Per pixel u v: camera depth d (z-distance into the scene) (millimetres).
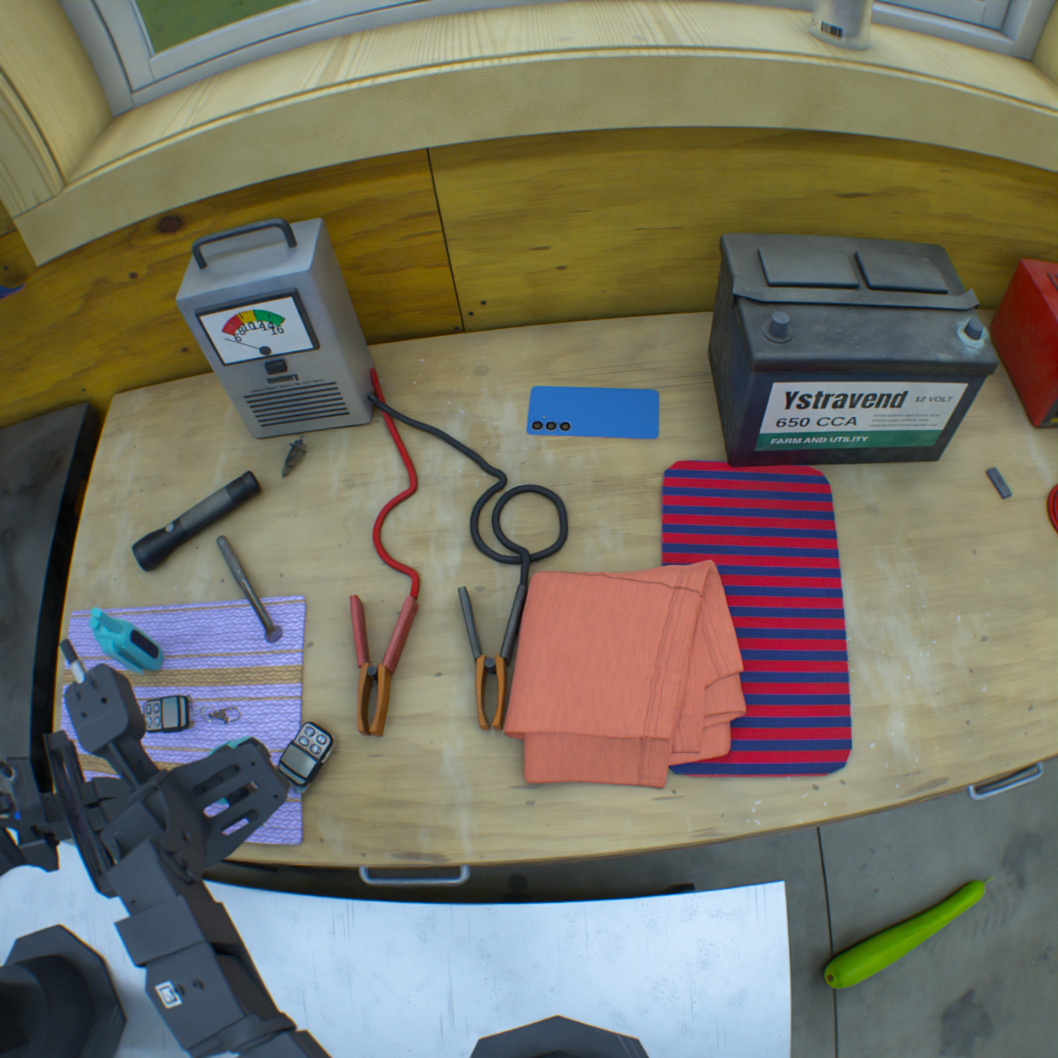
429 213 746
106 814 461
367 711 676
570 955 638
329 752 650
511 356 875
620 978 624
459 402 845
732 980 615
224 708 671
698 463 790
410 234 769
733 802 626
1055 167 652
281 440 833
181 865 299
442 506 781
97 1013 553
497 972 630
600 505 774
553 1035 587
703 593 690
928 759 629
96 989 568
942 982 1189
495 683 688
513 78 592
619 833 618
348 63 599
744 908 652
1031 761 615
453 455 811
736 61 583
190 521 753
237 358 696
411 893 1376
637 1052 573
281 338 682
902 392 673
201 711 665
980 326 619
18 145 494
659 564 740
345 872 1397
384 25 651
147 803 336
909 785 619
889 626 696
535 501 779
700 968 624
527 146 683
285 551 763
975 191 731
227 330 660
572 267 838
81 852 427
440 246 790
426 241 781
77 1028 522
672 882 1374
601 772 637
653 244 815
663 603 678
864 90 603
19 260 644
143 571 757
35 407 892
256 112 574
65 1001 522
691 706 641
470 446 816
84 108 572
